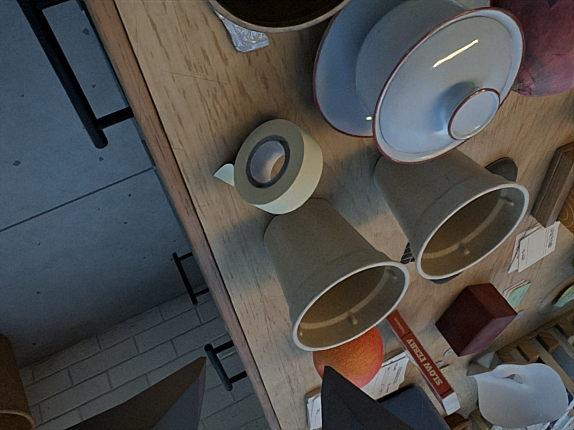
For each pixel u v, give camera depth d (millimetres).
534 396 888
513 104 462
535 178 570
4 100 1214
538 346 936
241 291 474
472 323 674
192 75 308
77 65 1233
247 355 557
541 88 349
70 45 1196
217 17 290
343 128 366
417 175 398
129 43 280
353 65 347
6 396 1519
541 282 795
